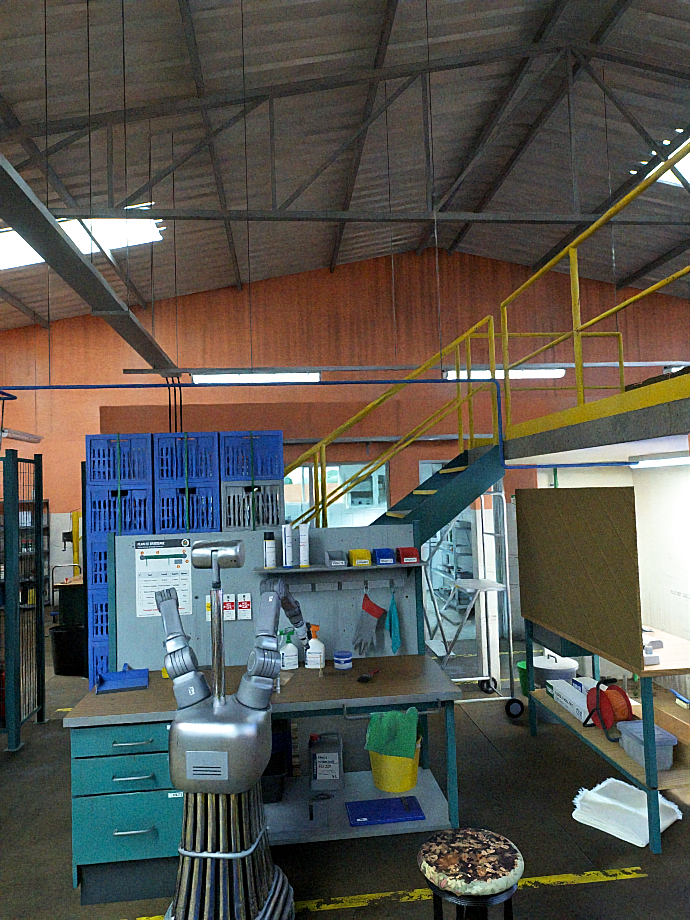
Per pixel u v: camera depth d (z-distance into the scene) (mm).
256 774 2398
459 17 5887
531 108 7670
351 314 11772
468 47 6317
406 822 2996
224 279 11165
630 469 5894
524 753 4252
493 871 2195
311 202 8980
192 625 3515
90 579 3514
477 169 9136
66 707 5526
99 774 2808
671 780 3127
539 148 8435
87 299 4083
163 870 2856
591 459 5277
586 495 3582
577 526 3702
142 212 5817
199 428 7141
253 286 11609
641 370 12311
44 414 11114
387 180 8852
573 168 6298
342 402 7324
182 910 2344
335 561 3425
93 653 3500
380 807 3116
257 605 3557
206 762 2362
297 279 11700
